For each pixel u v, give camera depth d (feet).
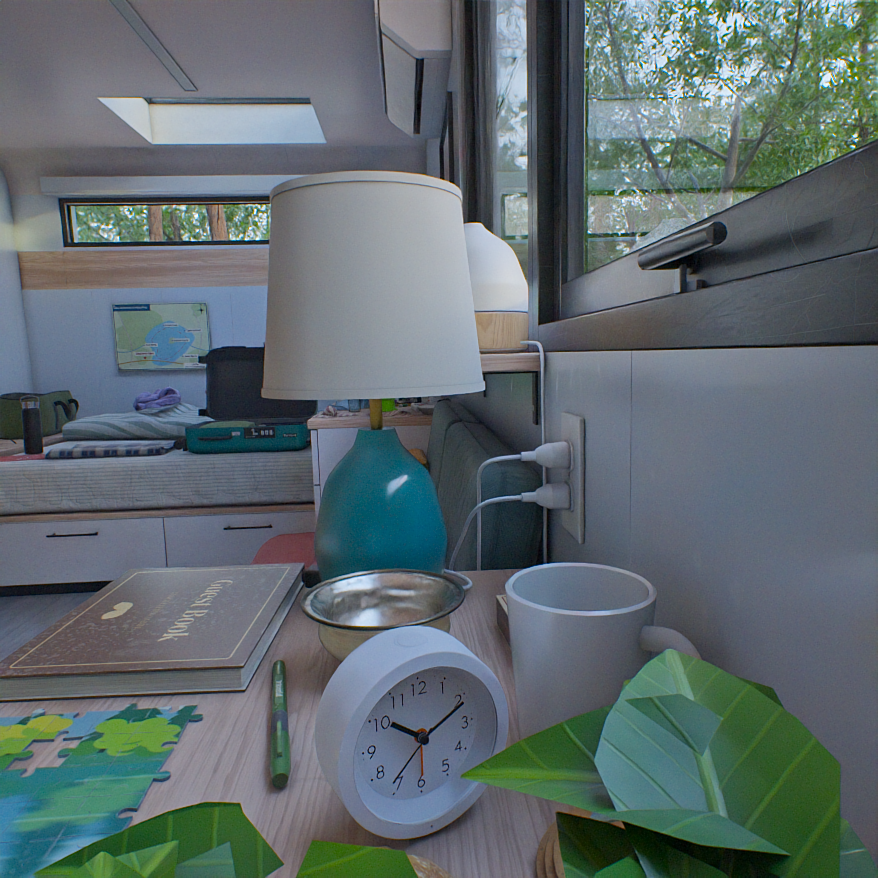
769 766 0.450
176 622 1.800
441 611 1.510
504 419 3.545
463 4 5.455
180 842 0.519
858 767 0.790
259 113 12.069
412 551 1.900
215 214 40.912
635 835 0.417
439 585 1.701
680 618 1.290
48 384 13.355
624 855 0.423
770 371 0.942
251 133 12.106
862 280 0.828
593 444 1.850
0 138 11.669
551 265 2.801
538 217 2.773
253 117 12.073
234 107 12.036
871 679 0.760
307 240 1.714
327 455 6.433
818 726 0.863
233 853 0.504
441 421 4.939
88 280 13.133
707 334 1.249
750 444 1.003
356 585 1.740
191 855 0.507
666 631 1.137
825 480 0.827
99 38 8.160
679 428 1.261
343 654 1.486
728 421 1.069
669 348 1.433
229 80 9.418
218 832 0.520
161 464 9.185
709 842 0.397
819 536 0.844
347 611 1.720
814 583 0.858
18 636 8.093
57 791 1.206
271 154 12.627
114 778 1.236
